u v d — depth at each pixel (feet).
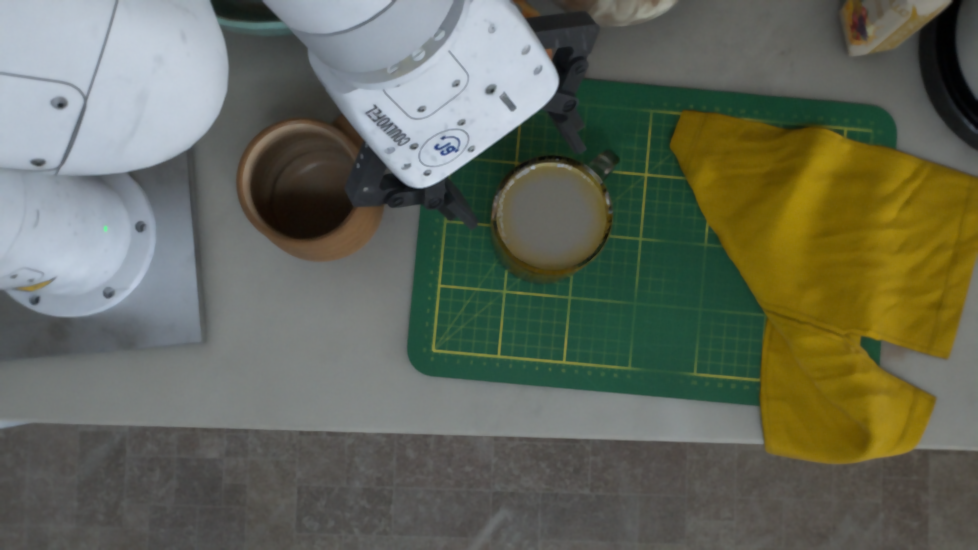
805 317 2.082
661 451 5.083
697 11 2.183
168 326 2.119
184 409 2.142
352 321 2.152
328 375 2.147
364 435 5.078
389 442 5.077
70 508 5.055
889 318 2.129
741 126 2.155
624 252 2.150
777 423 2.131
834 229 2.128
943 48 2.136
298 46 2.176
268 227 1.854
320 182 2.142
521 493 5.070
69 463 5.065
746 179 2.137
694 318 2.145
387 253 2.158
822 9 2.185
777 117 2.164
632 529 5.066
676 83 2.177
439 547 5.058
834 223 2.129
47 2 0.748
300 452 5.073
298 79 2.173
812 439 2.124
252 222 1.843
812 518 5.073
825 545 5.068
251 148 1.849
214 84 0.903
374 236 2.160
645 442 5.084
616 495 5.073
